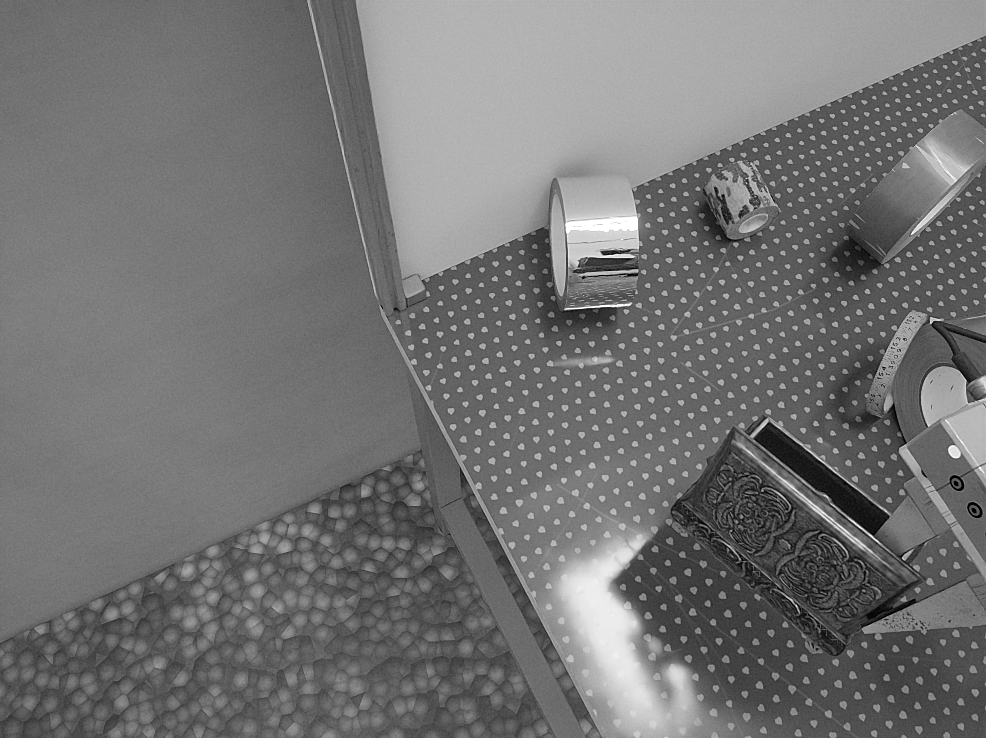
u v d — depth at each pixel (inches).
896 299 29.24
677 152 30.26
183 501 48.32
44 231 25.46
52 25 19.87
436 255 28.34
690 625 24.73
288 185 28.95
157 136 24.37
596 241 25.28
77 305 29.17
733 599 25.04
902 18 29.67
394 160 22.88
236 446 45.24
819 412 27.49
